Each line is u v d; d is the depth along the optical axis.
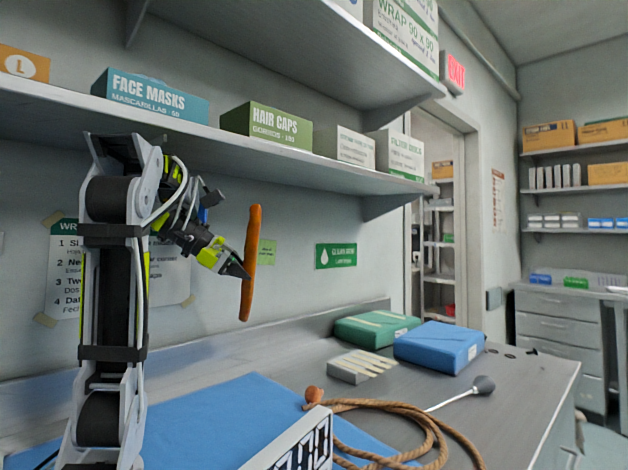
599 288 2.406
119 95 0.532
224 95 0.906
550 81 3.014
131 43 0.742
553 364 0.928
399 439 0.570
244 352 0.884
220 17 0.777
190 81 0.837
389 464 0.484
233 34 0.843
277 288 1.010
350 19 0.785
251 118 0.704
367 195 1.288
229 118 0.766
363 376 0.787
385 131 1.020
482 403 0.701
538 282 2.579
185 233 0.607
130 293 0.376
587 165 2.788
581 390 2.244
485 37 2.588
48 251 0.622
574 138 2.694
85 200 0.360
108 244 0.361
